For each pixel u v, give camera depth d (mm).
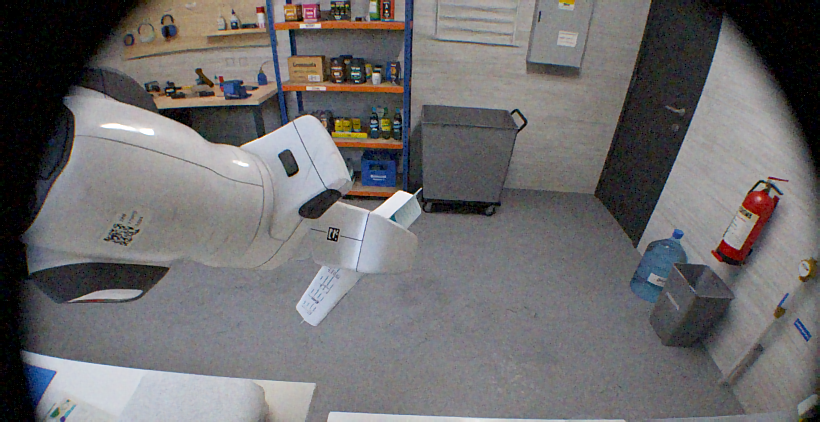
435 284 2335
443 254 2602
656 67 2475
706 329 2005
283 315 2054
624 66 2772
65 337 1805
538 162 3361
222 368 1748
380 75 2577
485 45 2730
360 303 2162
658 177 2518
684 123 2190
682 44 2144
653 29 2459
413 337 1973
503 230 2904
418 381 1755
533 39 2578
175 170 174
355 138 2897
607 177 3297
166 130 174
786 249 1461
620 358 1923
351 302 2165
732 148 1797
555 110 3045
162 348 1814
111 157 144
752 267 1679
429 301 2206
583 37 2545
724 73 1790
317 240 305
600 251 2740
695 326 1870
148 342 1837
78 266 182
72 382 676
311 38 2700
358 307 2135
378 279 2346
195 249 211
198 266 2364
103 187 144
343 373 1770
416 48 2756
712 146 1958
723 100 1831
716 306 1756
